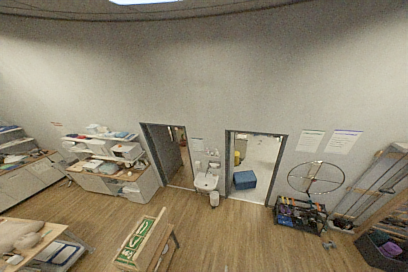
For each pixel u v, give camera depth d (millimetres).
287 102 1966
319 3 1434
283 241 2794
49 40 2355
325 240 2817
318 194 2767
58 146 4080
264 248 2705
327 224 3011
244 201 3525
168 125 2714
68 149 3868
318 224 3048
